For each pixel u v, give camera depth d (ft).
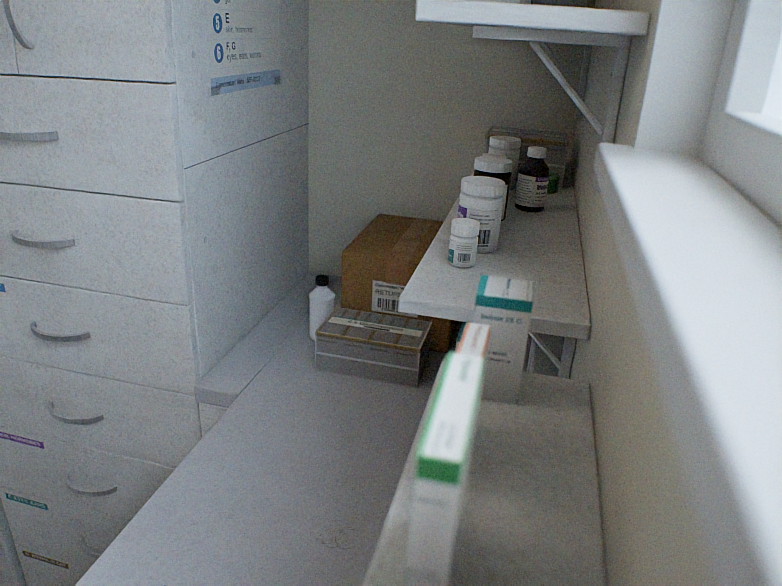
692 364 0.560
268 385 3.792
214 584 2.421
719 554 0.412
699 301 0.689
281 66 4.342
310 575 2.492
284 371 3.953
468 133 4.748
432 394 1.761
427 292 2.187
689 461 0.511
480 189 2.469
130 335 3.772
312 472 3.077
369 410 3.602
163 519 2.725
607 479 1.358
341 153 5.054
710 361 0.559
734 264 0.814
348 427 3.440
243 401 3.618
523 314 1.621
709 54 1.506
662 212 1.043
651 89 1.570
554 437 1.599
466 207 2.529
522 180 3.187
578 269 2.481
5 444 4.489
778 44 1.348
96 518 4.553
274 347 4.235
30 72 3.242
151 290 3.600
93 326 3.819
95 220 3.507
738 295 0.712
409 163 4.950
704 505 0.458
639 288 0.838
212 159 3.600
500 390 1.724
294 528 2.725
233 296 4.131
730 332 0.618
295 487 2.970
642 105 1.598
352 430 3.416
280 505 2.852
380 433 3.404
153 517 2.732
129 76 3.114
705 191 1.216
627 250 0.979
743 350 0.582
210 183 3.618
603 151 1.590
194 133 3.367
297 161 4.902
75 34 3.095
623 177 1.292
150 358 3.804
